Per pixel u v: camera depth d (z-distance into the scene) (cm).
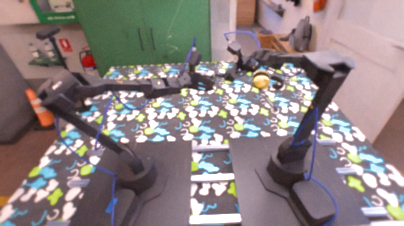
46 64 216.0
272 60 64.2
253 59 79.2
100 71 174.6
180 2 142.6
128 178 64.6
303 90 120.8
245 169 75.2
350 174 73.6
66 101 41.1
